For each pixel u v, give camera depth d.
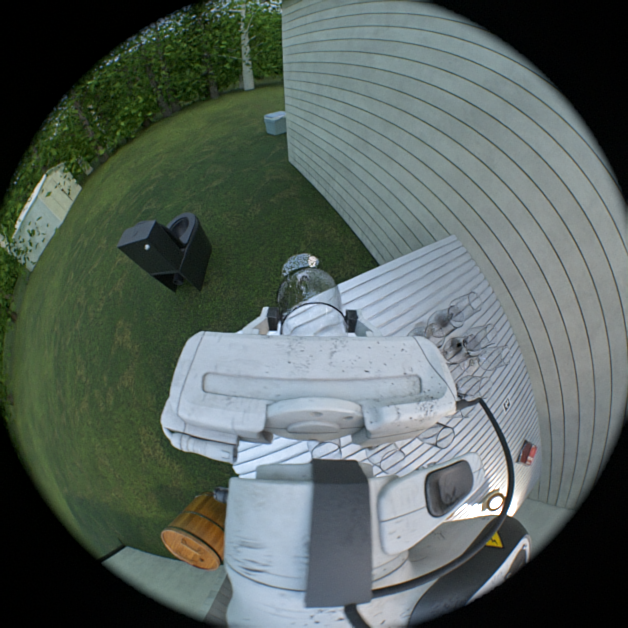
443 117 0.462
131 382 1.281
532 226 0.398
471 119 0.355
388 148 0.892
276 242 1.780
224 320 1.522
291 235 1.811
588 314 0.211
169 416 0.094
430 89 0.383
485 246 0.689
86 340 1.356
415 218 1.056
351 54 0.456
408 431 0.099
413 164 0.820
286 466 0.065
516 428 0.445
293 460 0.456
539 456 0.351
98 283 1.622
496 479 0.369
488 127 0.316
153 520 0.728
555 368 0.412
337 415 0.091
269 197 2.003
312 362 0.125
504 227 0.539
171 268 1.179
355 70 0.565
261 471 0.069
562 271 0.319
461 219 0.752
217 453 0.082
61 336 1.309
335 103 0.936
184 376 0.106
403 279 0.649
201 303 1.564
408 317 0.604
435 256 0.693
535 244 0.417
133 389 1.262
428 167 0.748
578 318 0.269
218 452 0.082
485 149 0.406
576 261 0.235
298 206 1.951
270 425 0.101
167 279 1.458
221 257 1.720
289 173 2.179
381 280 0.644
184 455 1.120
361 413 0.096
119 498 0.716
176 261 1.171
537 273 0.454
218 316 1.531
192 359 0.118
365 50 0.377
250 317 1.537
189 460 1.110
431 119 0.522
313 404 0.088
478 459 0.055
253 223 1.862
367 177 1.233
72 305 1.495
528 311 0.555
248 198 2.001
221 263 1.698
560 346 0.382
